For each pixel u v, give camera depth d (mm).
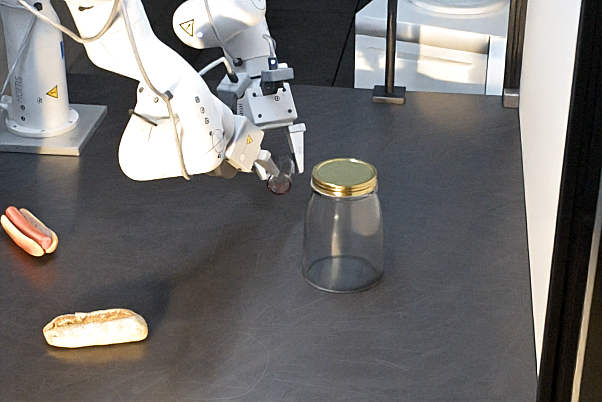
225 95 1703
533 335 1590
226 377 1508
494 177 1994
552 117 1530
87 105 2212
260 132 1722
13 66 1963
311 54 4932
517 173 2007
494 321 1619
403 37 2408
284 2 5506
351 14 5363
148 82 1383
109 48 1482
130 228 1841
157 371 1519
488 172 2011
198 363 1534
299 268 1739
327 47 5003
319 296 1673
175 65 1504
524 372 1518
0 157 2057
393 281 1708
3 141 2075
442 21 2396
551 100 1560
